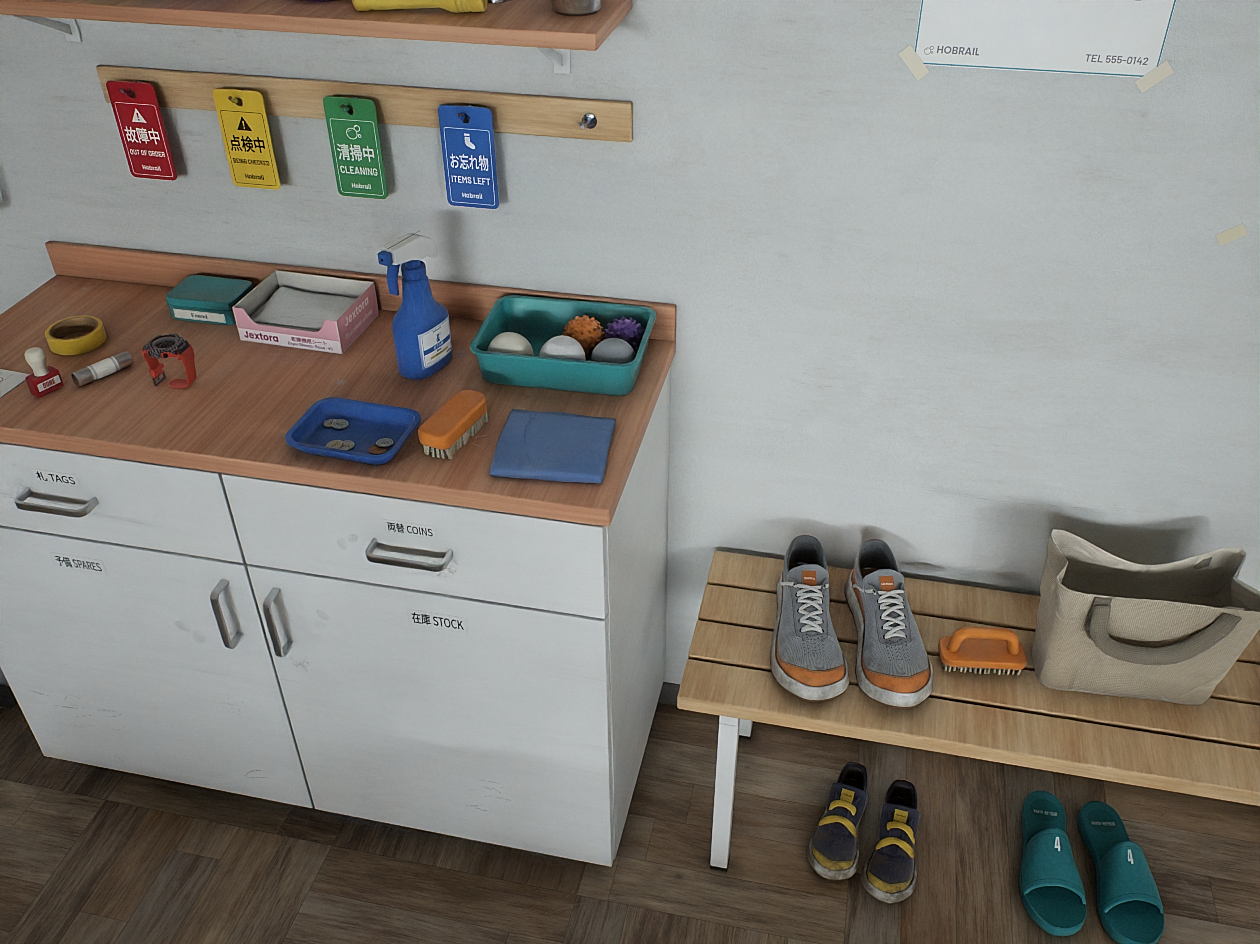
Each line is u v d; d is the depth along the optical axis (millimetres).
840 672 1678
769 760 2148
